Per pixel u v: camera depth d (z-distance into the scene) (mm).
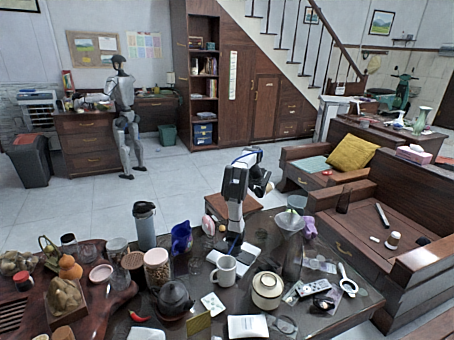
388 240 1535
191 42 3397
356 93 4548
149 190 2782
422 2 5475
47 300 830
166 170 3232
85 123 2737
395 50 5741
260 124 4046
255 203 1930
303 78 4004
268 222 1470
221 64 3386
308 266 1185
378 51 5530
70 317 808
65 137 2712
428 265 1283
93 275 986
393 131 2366
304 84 4059
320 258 1202
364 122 2458
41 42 3224
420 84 5884
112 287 947
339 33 4961
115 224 2246
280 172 3317
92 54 3491
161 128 3982
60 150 3498
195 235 1344
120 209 2448
